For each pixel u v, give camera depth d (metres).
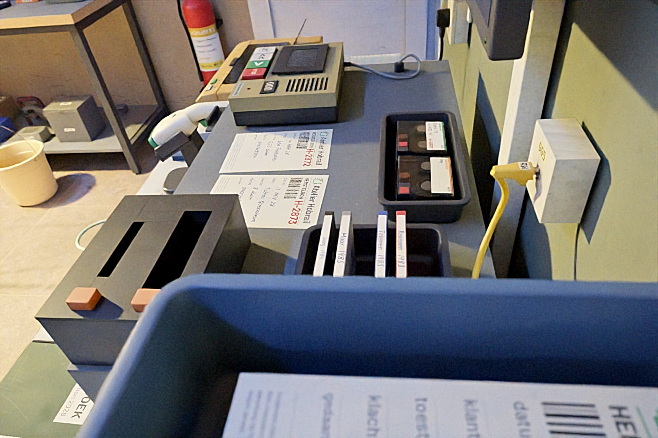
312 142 0.664
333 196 0.561
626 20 0.300
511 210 0.536
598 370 0.165
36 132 2.591
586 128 0.364
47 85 2.934
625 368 0.162
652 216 0.270
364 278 0.160
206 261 0.395
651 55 0.271
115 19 2.613
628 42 0.298
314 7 2.336
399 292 0.154
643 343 0.154
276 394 0.156
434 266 0.445
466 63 1.002
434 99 0.732
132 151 2.506
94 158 2.776
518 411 0.143
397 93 0.762
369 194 0.557
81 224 2.275
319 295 0.160
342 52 0.811
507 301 0.151
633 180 0.292
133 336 0.150
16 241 2.220
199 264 0.393
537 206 0.375
